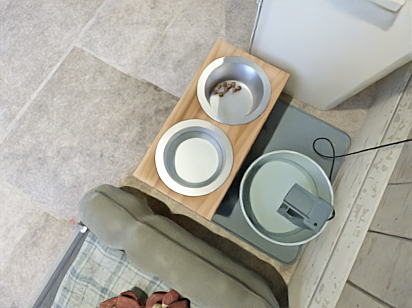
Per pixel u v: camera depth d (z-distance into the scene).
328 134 0.608
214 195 0.446
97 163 0.599
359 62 0.415
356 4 0.327
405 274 0.314
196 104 0.481
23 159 0.601
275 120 0.615
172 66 0.650
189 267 0.385
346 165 0.578
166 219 0.461
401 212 0.374
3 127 0.617
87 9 0.685
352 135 0.611
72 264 0.476
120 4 0.688
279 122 0.614
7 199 0.582
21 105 0.629
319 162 0.594
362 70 0.428
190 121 0.470
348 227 0.451
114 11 0.683
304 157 0.515
